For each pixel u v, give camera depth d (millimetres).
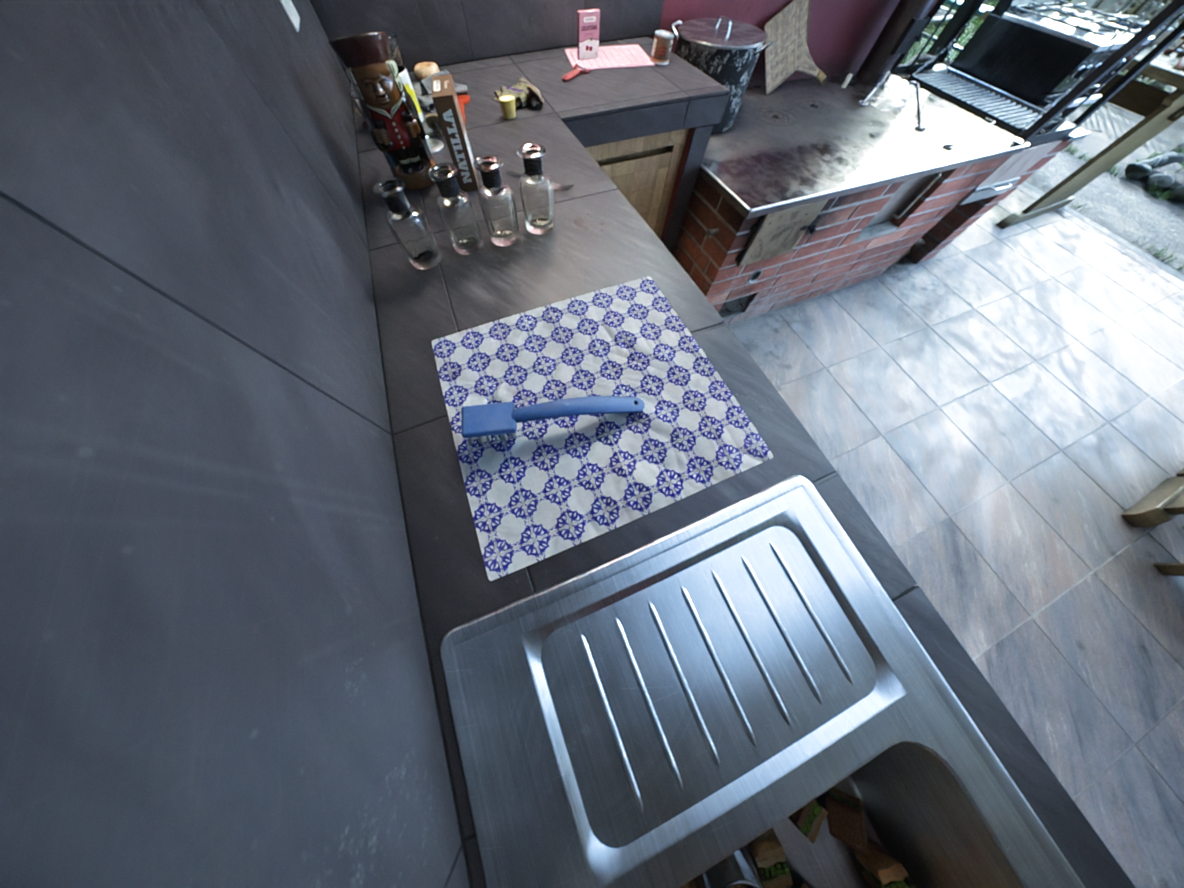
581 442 393
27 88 134
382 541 296
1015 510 1224
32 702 87
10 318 108
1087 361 1550
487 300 497
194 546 143
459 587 325
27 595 93
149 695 111
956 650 297
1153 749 902
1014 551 1157
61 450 111
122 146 171
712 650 301
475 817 247
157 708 112
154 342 156
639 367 440
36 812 81
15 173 122
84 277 135
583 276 519
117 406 132
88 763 92
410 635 283
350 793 172
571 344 457
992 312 1694
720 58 932
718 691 290
